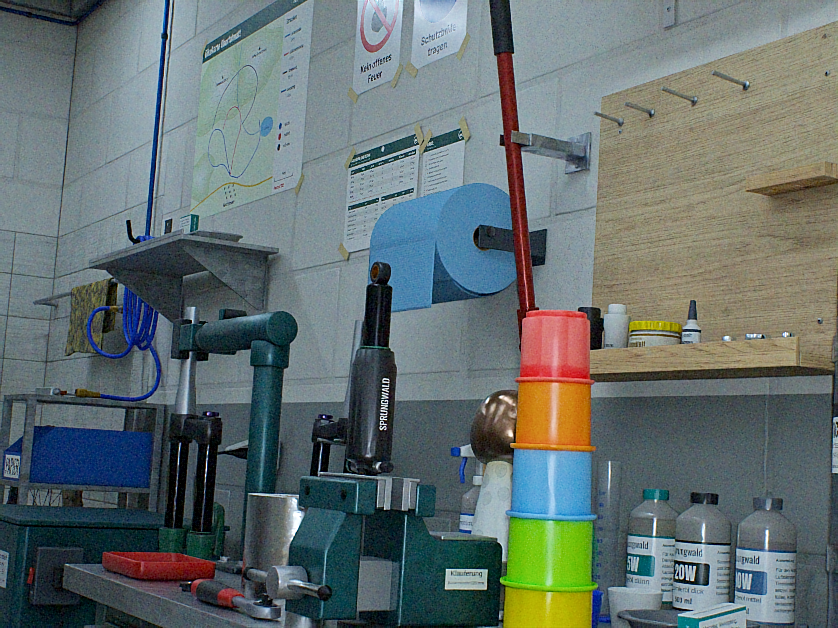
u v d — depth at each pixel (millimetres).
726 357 1608
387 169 2681
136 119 4147
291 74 3152
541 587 1278
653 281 1881
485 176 2368
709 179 1805
